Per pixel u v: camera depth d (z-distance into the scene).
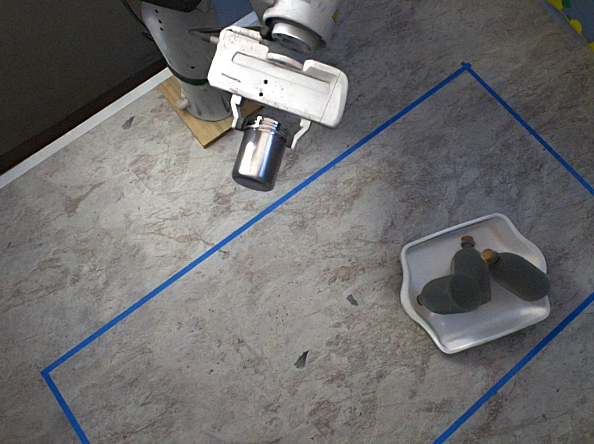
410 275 0.735
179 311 0.730
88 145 0.806
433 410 0.692
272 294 0.738
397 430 0.684
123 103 0.831
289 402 0.695
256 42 0.456
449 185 0.787
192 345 0.717
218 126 0.798
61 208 0.776
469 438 0.681
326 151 0.803
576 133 0.812
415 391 0.699
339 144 0.807
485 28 0.870
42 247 0.758
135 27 1.520
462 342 0.680
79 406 0.693
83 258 0.753
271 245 0.759
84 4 1.307
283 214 0.773
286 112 0.485
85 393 0.698
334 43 0.861
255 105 0.809
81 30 1.382
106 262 0.751
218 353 0.713
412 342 0.718
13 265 0.750
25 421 0.688
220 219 0.771
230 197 0.781
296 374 0.705
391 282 0.743
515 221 0.770
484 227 0.756
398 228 0.767
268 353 0.713
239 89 0.456
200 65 0.628
